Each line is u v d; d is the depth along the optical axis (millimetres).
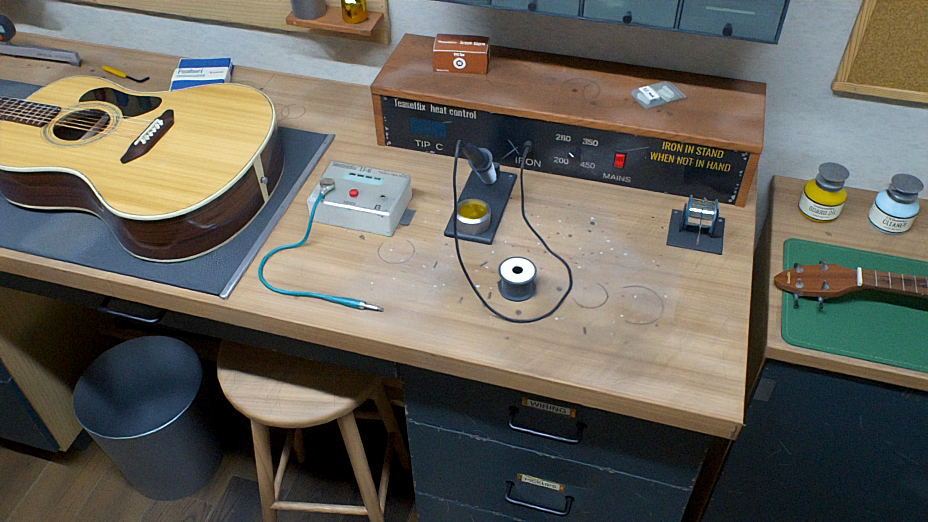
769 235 1453
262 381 1477
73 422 2050
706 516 1669
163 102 1458
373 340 1206
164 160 1339
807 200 1441
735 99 1391
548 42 1497
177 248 1295
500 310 1241
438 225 1378
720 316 1224
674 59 1448
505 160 1477
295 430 1932
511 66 1477
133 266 1313
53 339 1918
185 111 1437
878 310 1300
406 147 1525
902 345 1249
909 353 1238
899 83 1348
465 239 1346
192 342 2027
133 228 1265
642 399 1121
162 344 1993
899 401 1274
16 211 1414
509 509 1535
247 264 1311
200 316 1298
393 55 1511
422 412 1383
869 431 1343
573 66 1473
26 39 1841
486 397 1296
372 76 1669
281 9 1599
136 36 1779
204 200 1267
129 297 1320
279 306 1254
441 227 1374
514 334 1207
